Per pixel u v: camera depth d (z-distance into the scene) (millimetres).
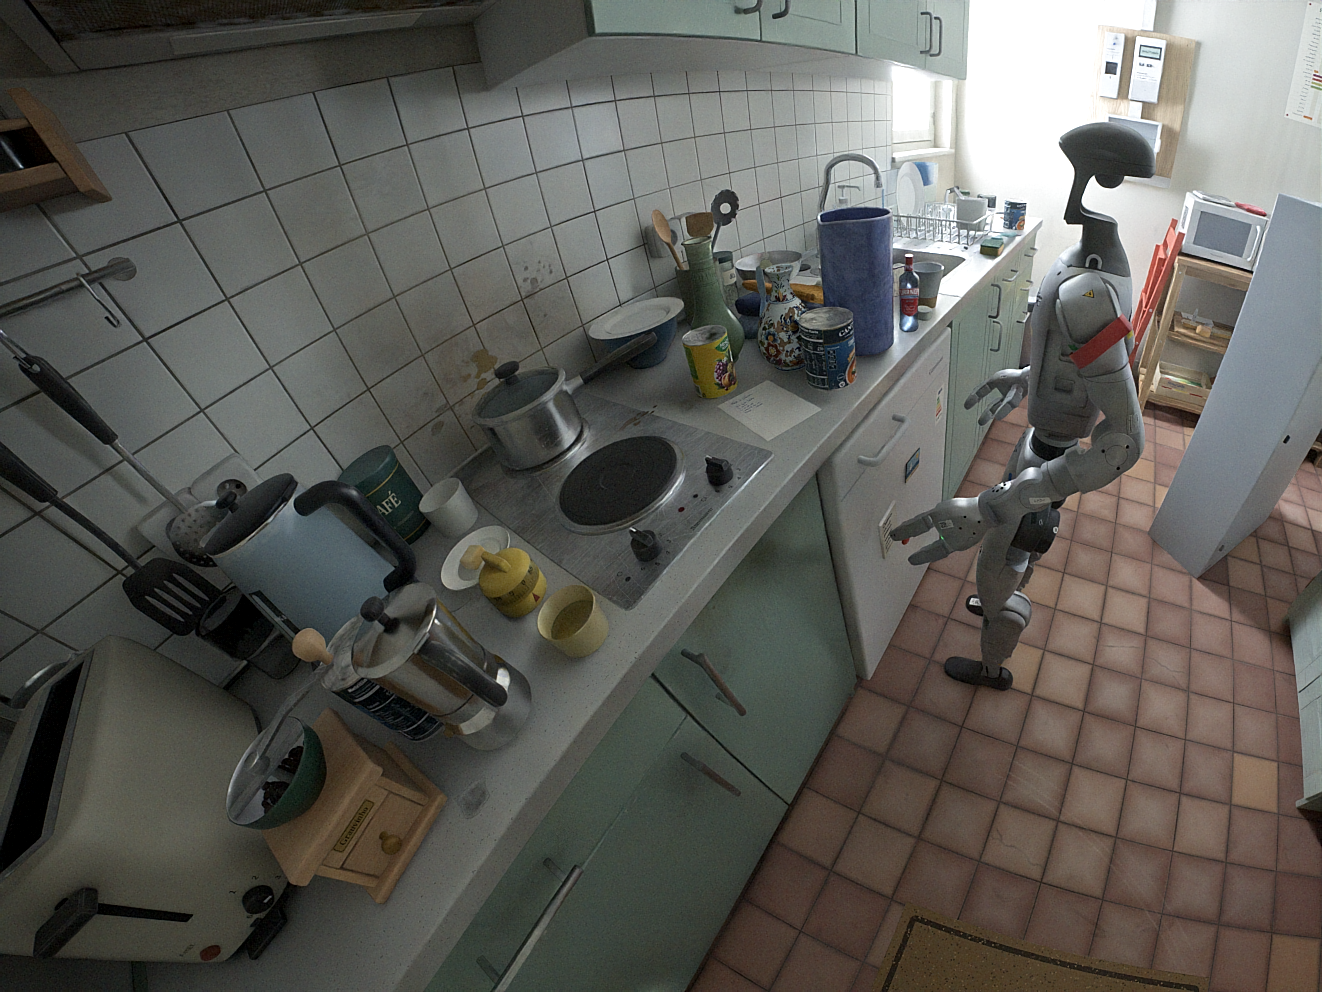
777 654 731
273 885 139
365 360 417
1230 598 1498
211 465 242
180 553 203
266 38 161
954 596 1527
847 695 1145
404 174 385
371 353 423
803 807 1019
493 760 300
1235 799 991
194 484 219
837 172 1399
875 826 994
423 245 450
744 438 665
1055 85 1880
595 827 386
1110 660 1343
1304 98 1438
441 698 254
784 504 608
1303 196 1711
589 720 350
